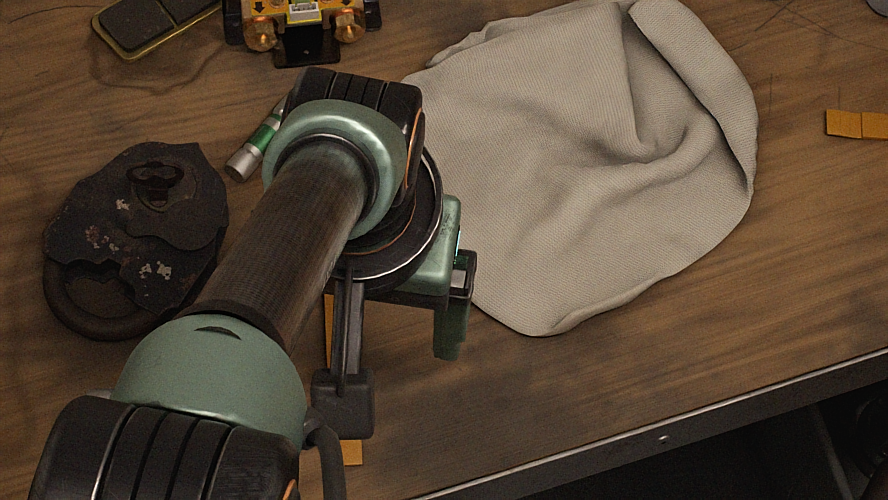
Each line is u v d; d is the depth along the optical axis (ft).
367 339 3.691
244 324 2.002
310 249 2.262
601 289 3.735
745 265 3.779
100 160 3.823
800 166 3.870
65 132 3.845
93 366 3.649
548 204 3.799
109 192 3.711
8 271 3.721
